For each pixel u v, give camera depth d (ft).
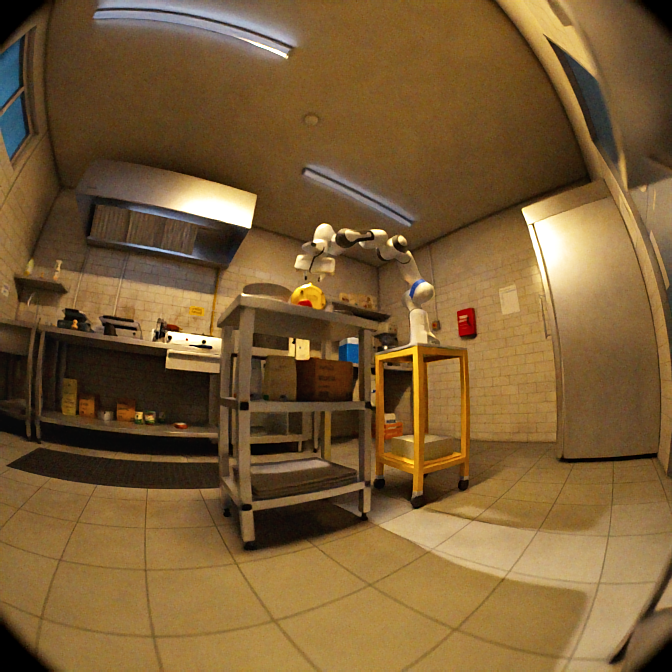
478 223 9.778
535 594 1.196
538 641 0.654
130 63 2.677
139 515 2.523
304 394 3.637
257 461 6.609
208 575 1.747
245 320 2.918
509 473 4.718
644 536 1.052
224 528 2.817
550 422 6.774
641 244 2.854
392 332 11.998
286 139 6.299
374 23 2.957
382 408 5.102
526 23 1.660
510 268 8.586
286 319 3.436
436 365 10.848
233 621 1.193
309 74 4.293
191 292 8.668
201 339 7.294
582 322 4.633
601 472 3.243
